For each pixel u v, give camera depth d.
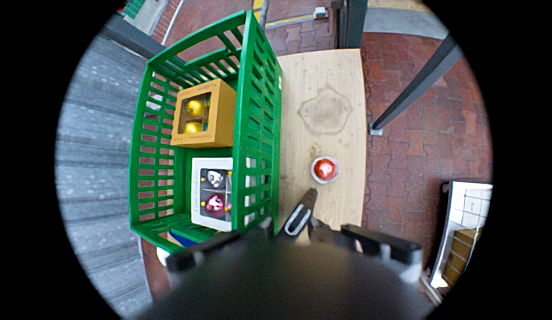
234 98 0.357
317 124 0.312
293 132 0.329
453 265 0.548
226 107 0.329
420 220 0.852
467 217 0.598
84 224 0.233
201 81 0.380
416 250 0.050
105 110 0.287
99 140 0.279
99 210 0.284
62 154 0.194
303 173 0.316
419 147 0.888
